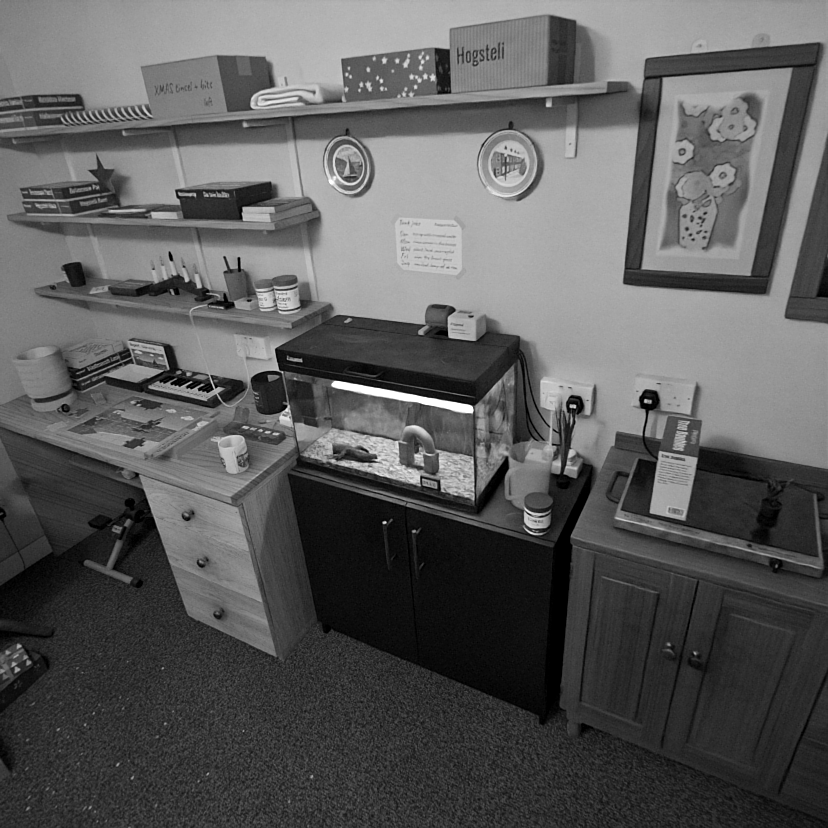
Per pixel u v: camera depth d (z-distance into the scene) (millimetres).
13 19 2035
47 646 2145
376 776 1649
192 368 2429
